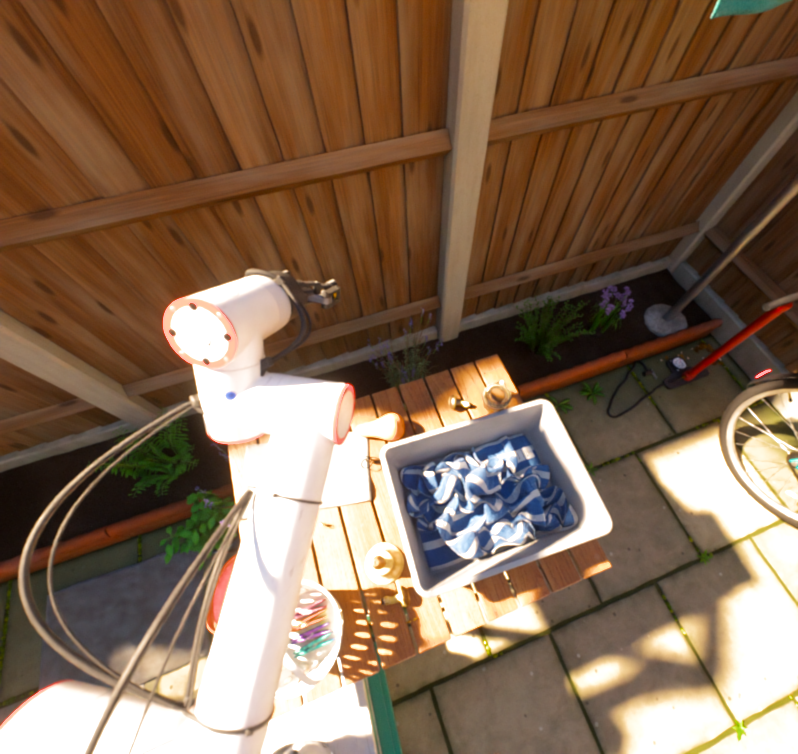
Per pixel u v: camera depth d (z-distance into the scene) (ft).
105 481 4.913
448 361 5.809
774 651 4.360
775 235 5.141
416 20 2.527
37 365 3.609
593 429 5.608
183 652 4.276
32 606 1.146
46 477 4.931
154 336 4.035
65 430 4.819
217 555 1.245
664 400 5.836
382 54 2.630
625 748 3.960
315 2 2.281
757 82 3.829
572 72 3.203
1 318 3.185
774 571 4.758
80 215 2.748
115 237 3.038
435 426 3.098
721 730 4.034
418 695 4.151
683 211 5.572
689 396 5.873
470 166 3.426
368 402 3.193
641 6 2.963
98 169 2.607
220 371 1.386
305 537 1.371
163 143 2.622
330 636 2.415
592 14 2.878
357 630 2.442
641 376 6.029
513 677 4.227
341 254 4.006
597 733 4.015
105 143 2.509
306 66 2.518
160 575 4.639
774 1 2.209
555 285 6.033
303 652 2.321
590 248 5.504
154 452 4.692
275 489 1.348
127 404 4.559
